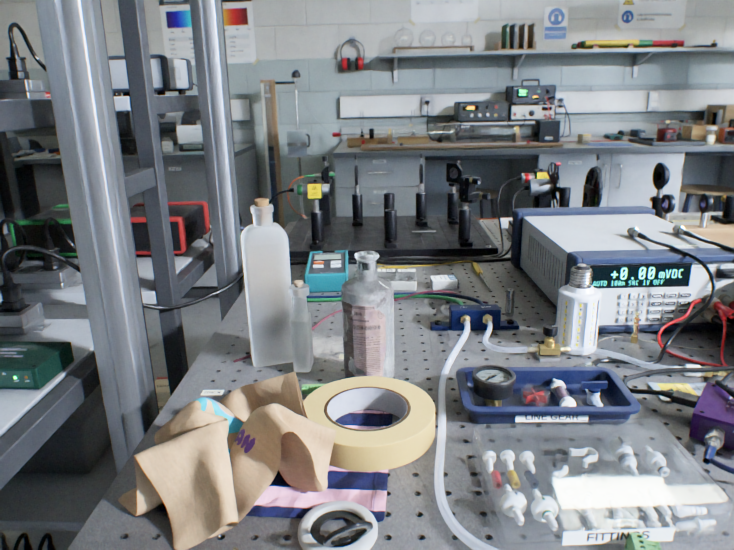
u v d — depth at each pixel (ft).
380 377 2.030
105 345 2.152
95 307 2.108
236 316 2.860
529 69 12.212
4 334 2.692
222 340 2.585
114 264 2.057
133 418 2.242
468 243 3.810
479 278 3.339
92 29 1.881
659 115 12.417
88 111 1.901
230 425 1.665
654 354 2.342
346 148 11.112
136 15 2.822
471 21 11.962
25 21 12.163
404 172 10.580
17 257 4.035
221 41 3.446
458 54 11.376
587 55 12.098
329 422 1.760
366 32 12.078
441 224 4.458
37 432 1.966
